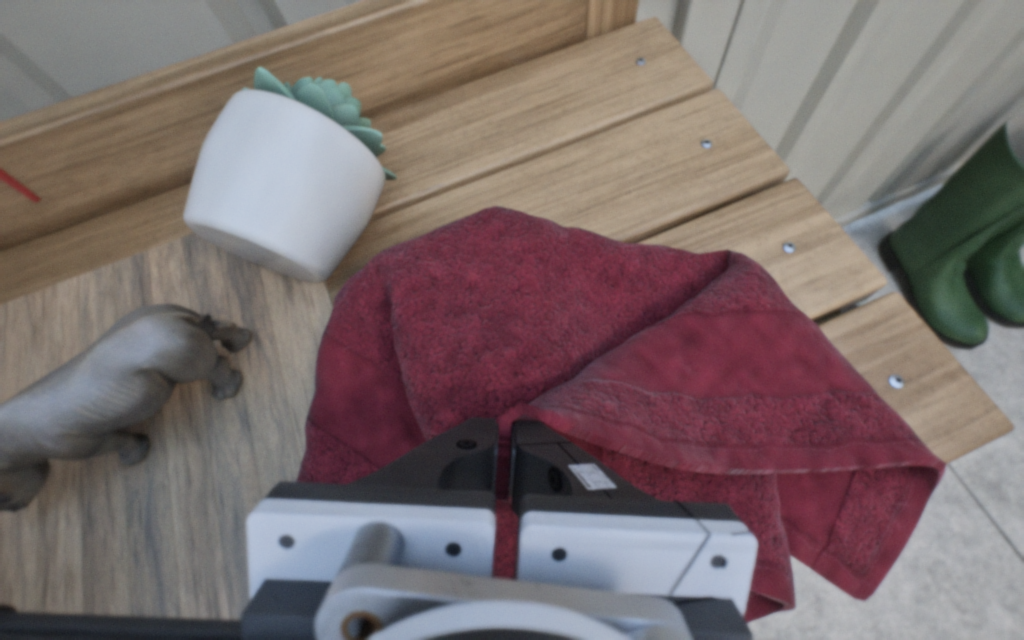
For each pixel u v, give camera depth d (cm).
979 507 90.4
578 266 23.9
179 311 21.5
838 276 25.4
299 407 24.5
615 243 24.9
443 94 33.2
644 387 19.6
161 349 20.5
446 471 12.5
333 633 6.8
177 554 22.0
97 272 29.0
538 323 21.8
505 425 15.8
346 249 25.2
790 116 66.4
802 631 84.6
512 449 14.4
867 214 113.0
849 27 57.6
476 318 22.0
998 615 83.4
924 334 23.8
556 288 23.0
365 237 28.7
